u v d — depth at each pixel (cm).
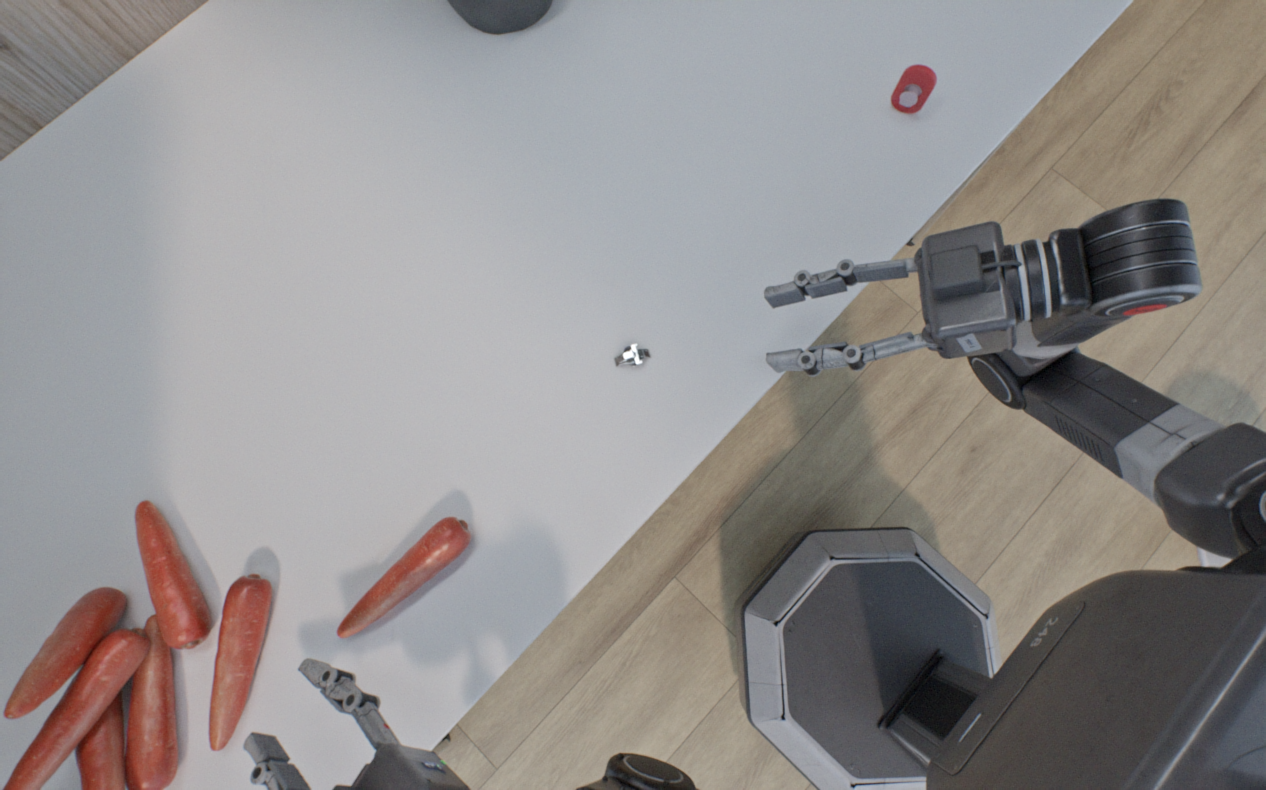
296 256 72.0
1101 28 77.8
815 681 114.2
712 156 74.3
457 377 68.8
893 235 72.1
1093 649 50.6
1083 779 42.0
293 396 68.4
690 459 66.7
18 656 62.9
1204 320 155.5
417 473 66.6
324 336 69.9
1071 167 164.7
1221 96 168.9
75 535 65.4
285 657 62.7
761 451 149.3
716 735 136.2
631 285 70.9
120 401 68.4
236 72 77.2
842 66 76.9
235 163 74.5
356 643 63.0
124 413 68.2
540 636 140.7
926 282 52.2
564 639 140.5
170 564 61.9
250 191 73.7
